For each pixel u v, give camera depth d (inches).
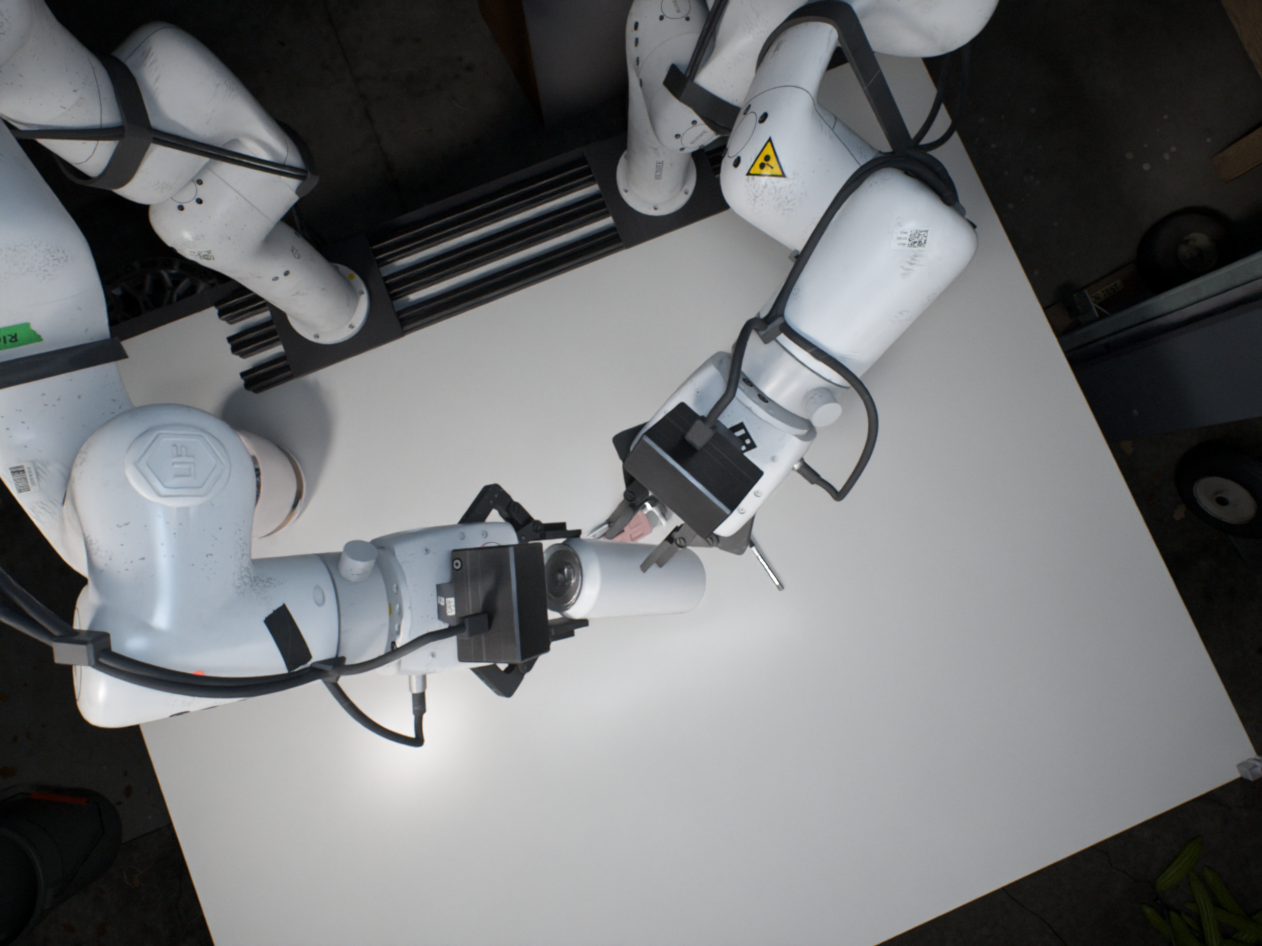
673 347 37.95
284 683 11.97
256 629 11.81
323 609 12.76
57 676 65.41
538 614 13.72
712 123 25.46
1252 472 60.10
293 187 26.06
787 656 36.42
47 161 70.35
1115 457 69.38
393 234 37.05
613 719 35.94
